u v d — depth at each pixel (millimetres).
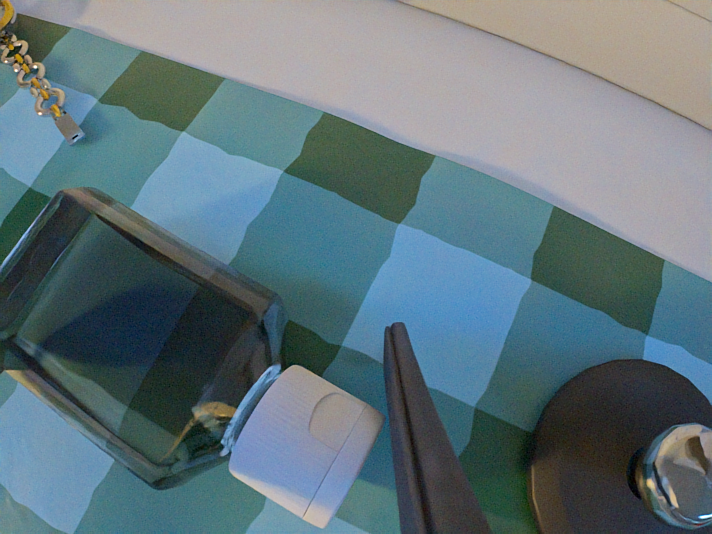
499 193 121
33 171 126
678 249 118
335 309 111
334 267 115
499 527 94
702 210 123
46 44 145
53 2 156
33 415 101
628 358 107
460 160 128
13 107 135
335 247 117
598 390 97
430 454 58
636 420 93
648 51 121
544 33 134
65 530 91
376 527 94
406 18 148
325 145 126
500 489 97
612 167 127
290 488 77
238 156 126
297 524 94
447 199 121
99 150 128
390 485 97
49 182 124
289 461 76
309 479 75
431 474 54
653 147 130
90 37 145
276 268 114
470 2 137
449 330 109
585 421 94
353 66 140
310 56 141
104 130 131
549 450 93
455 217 119
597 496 88
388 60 141
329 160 125
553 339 108
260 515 95
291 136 128
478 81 138
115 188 124
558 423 95
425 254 115
